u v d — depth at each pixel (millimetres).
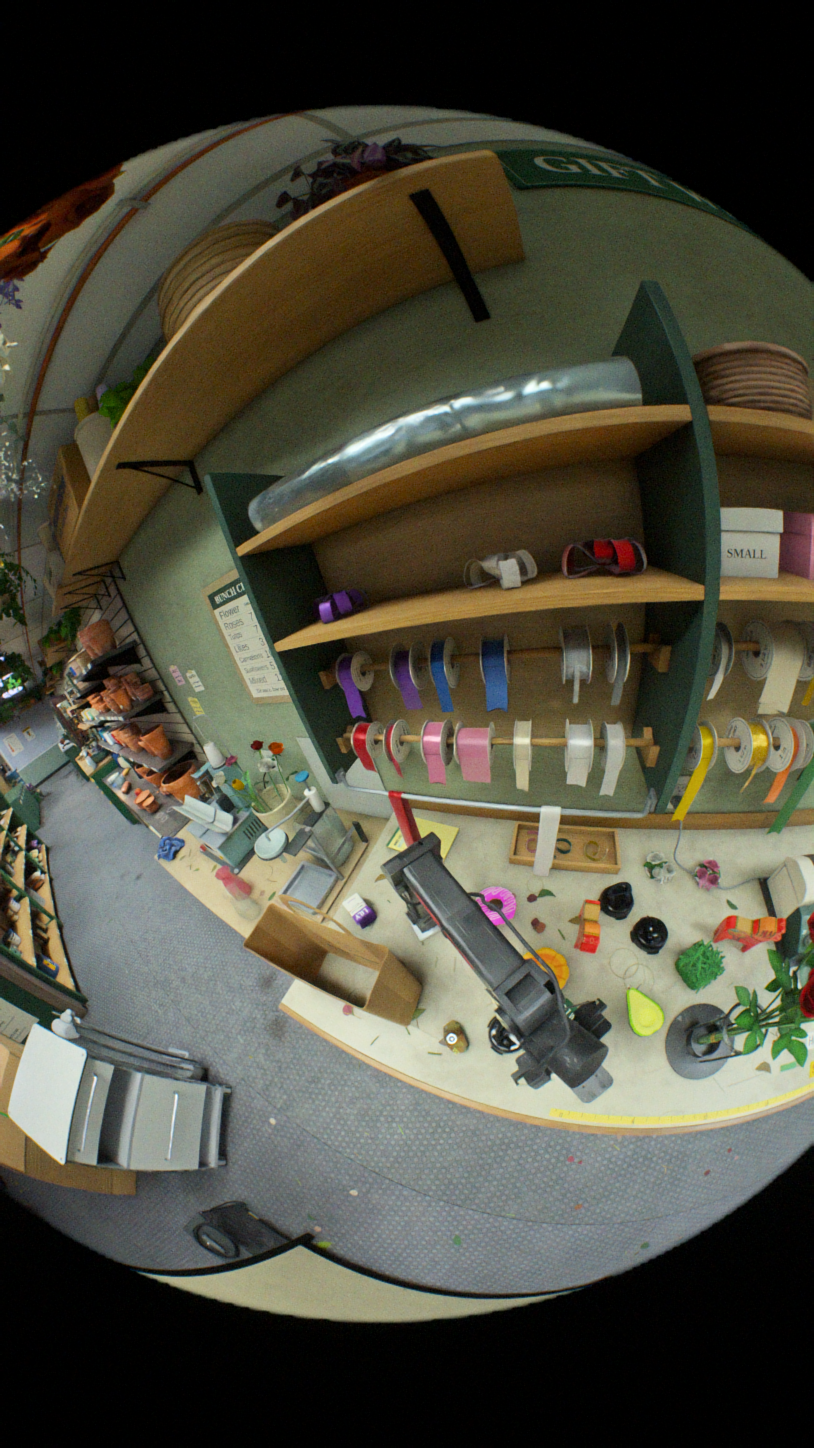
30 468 566
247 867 1103
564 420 201
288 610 597
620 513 362
